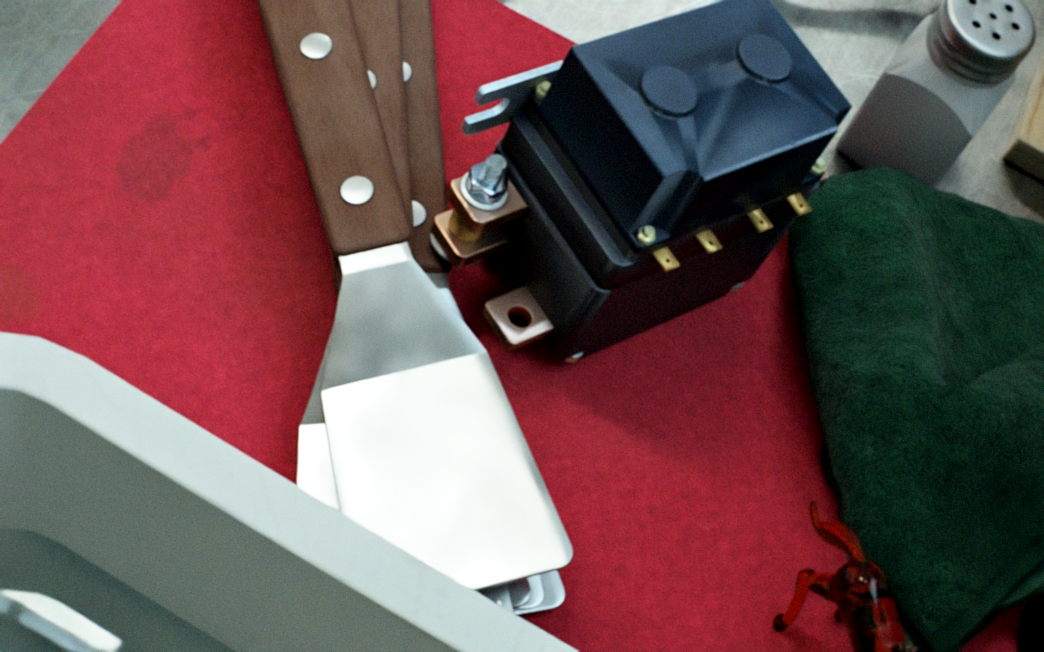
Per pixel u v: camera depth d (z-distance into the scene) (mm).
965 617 614
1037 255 705
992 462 615
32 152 640
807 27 766
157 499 438
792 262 684
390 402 593
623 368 656
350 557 426
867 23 777
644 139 558
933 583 614
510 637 426
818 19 770
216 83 675
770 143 575
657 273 610
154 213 640
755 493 643
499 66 711
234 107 671
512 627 427
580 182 591
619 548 620
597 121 572
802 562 634
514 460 586
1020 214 744
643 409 649
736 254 644
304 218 655
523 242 621
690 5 756
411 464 583
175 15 686
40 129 646
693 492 638
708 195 571
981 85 673
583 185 590
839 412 628
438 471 582
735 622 616
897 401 616
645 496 632
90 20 678
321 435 595
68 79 660
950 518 618
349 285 601
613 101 563
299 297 638
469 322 650
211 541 441
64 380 430
